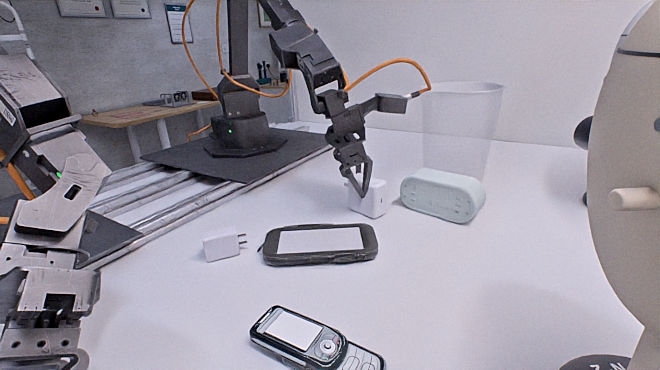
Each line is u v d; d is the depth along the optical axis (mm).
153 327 387
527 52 872
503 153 876
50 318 223
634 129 181
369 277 450
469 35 927
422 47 1003
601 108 214
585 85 833
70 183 271
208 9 3384
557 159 818
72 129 295
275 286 442
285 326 350
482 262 468
